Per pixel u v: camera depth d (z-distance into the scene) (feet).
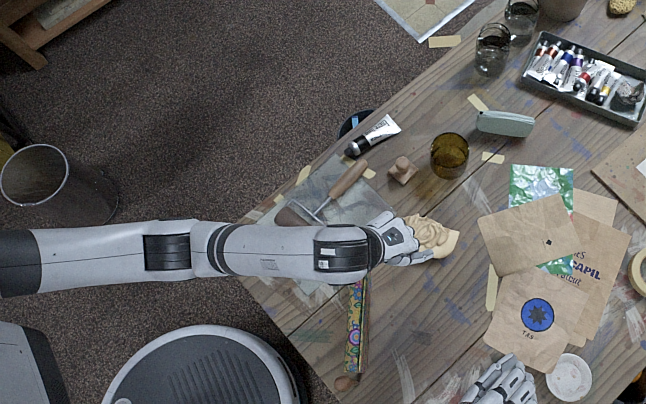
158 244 2.601
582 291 3.437
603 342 3.356
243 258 2.434
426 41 6.885
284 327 3.372
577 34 4.040
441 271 3.486
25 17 6.600
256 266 2.417
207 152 6.399
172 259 2.607
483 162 3.722
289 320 3.385
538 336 3.352
